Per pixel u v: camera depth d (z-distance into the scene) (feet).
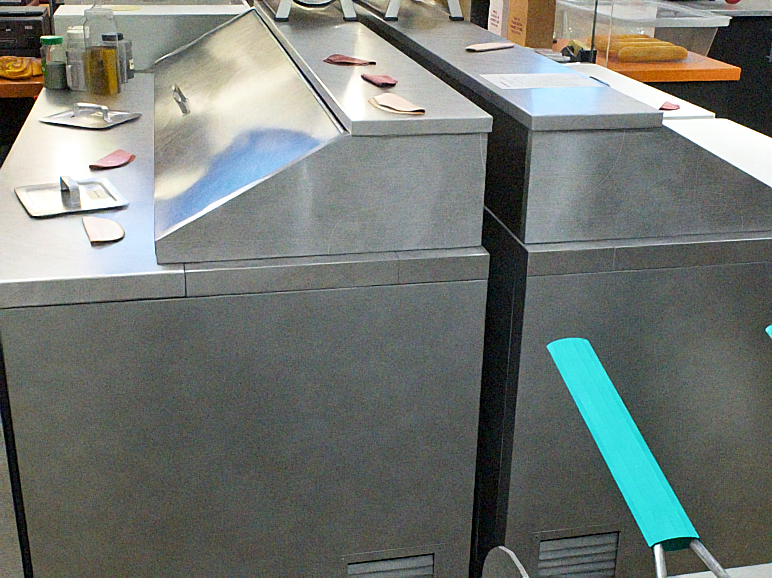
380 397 4.974
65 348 4.524
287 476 5.033
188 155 5.621
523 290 4.948
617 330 5.125
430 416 5.080
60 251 4.707
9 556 4.874
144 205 5.391
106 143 6.616
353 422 4.996
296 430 4.943
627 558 5.729
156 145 6.198
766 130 16.410
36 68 9.132
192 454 4.870
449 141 4.652
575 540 5.621
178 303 4.559
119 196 5.456
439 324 4.889
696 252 5.048
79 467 4.766
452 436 5.154
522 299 4.970
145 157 6.309
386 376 4.936
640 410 5.349
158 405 4.731
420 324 4.867
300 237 4.674
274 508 5.089
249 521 5.086
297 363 4.804
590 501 5.512
